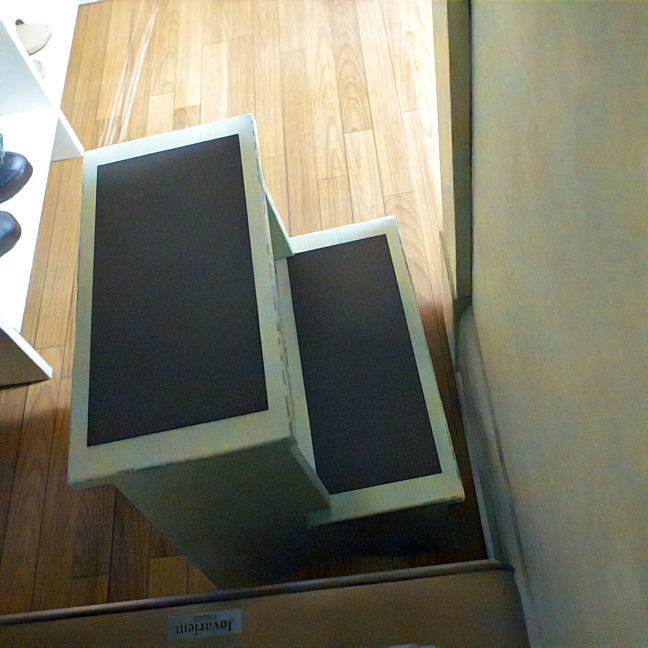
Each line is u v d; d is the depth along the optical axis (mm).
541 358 526
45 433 1198
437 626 578
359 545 939
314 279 974
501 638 566
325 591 606
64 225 1429
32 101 1396
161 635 606
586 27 308
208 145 816
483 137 648
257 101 1524
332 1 1656
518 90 467
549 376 506
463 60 655
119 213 784
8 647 620
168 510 755
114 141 1529
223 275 720
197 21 1695
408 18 1586
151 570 1055
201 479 704
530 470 660
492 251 700
